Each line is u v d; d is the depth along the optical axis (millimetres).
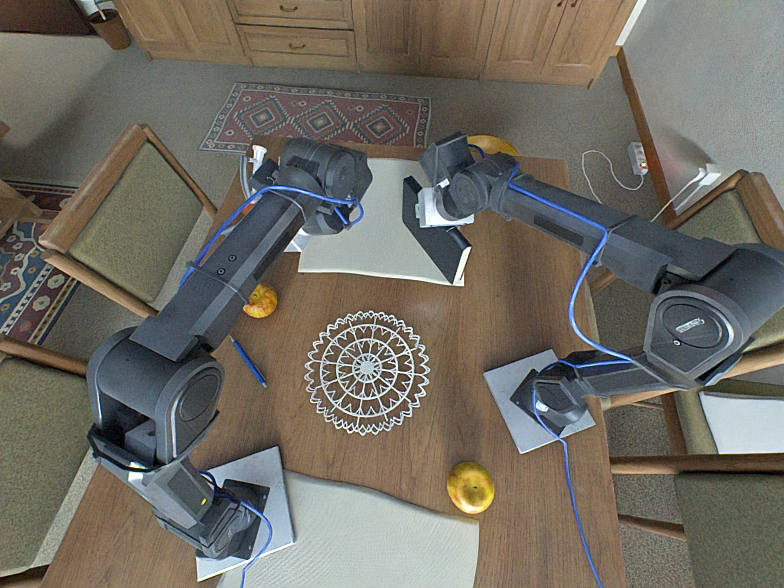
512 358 689
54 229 622
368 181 501
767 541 480
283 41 2306
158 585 532
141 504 582
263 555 539
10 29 2788
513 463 601
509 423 622
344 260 804
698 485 589
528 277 775
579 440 617
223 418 645
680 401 944
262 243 332
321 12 2126
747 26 1452
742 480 525
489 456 607
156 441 295
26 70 2552
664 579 1120
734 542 520
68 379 634
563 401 490
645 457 716
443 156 480
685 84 1778
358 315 737
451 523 562
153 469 276
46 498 609
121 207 727
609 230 313
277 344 711
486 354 694
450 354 695
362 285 773
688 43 1791
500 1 1954
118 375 268
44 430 600
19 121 2275
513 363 673
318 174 383
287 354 701
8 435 550
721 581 528
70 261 647
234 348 709
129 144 744
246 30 2277
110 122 2254
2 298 1644
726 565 525
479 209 449
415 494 582
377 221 856
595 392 447
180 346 276
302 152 385
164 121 2249
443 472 597
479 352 696
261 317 740
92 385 277
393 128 2169
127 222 743
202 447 622
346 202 401
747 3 1465
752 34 1424
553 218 360
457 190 465
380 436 626
